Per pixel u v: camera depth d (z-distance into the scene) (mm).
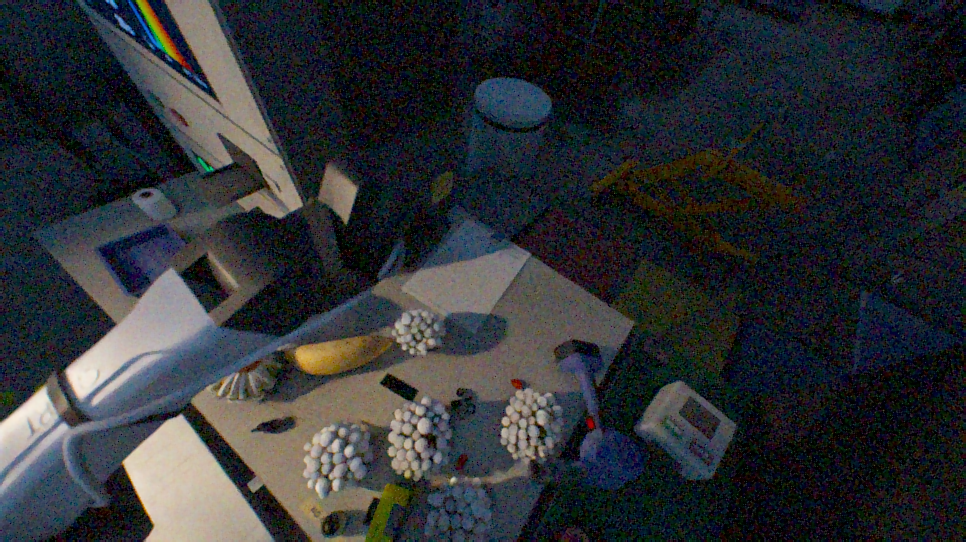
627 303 1106
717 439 615
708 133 2886
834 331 1870
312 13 395
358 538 526
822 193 2582
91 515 260
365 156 261
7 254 1491
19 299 1397
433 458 537
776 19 4676
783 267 520
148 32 468
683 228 2101
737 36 4185
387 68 509
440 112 661
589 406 626
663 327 1072
